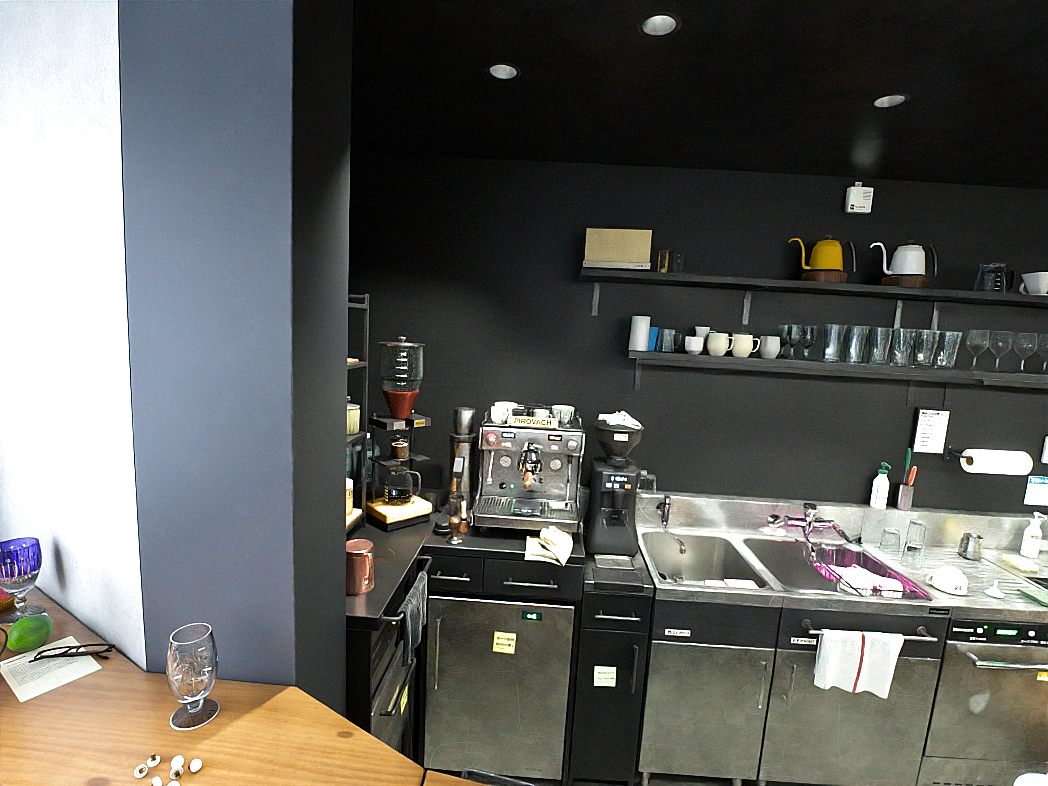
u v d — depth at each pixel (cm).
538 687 176.7
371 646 129.6
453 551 171.3
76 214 99.8
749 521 220.0
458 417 195.0
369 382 226.1
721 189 209.5
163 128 88.2
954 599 171.6
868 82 131.4
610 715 177.0
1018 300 190.0
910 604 167.1
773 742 175.8
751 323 215.9
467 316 220.5
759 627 170.7
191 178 89.1
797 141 173.7
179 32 86.0
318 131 96.8
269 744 86.2
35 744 82.4
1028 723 171.4
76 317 103.7
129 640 104.9
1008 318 211.2
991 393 215.5
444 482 230.6
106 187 92.7
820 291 202.9
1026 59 115.3
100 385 100.8
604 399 222.7
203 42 86.0
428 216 215.7
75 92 96.0
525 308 219.1
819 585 217.3
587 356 220.6
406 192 214.8
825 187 207.6
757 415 220.9
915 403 217.4
